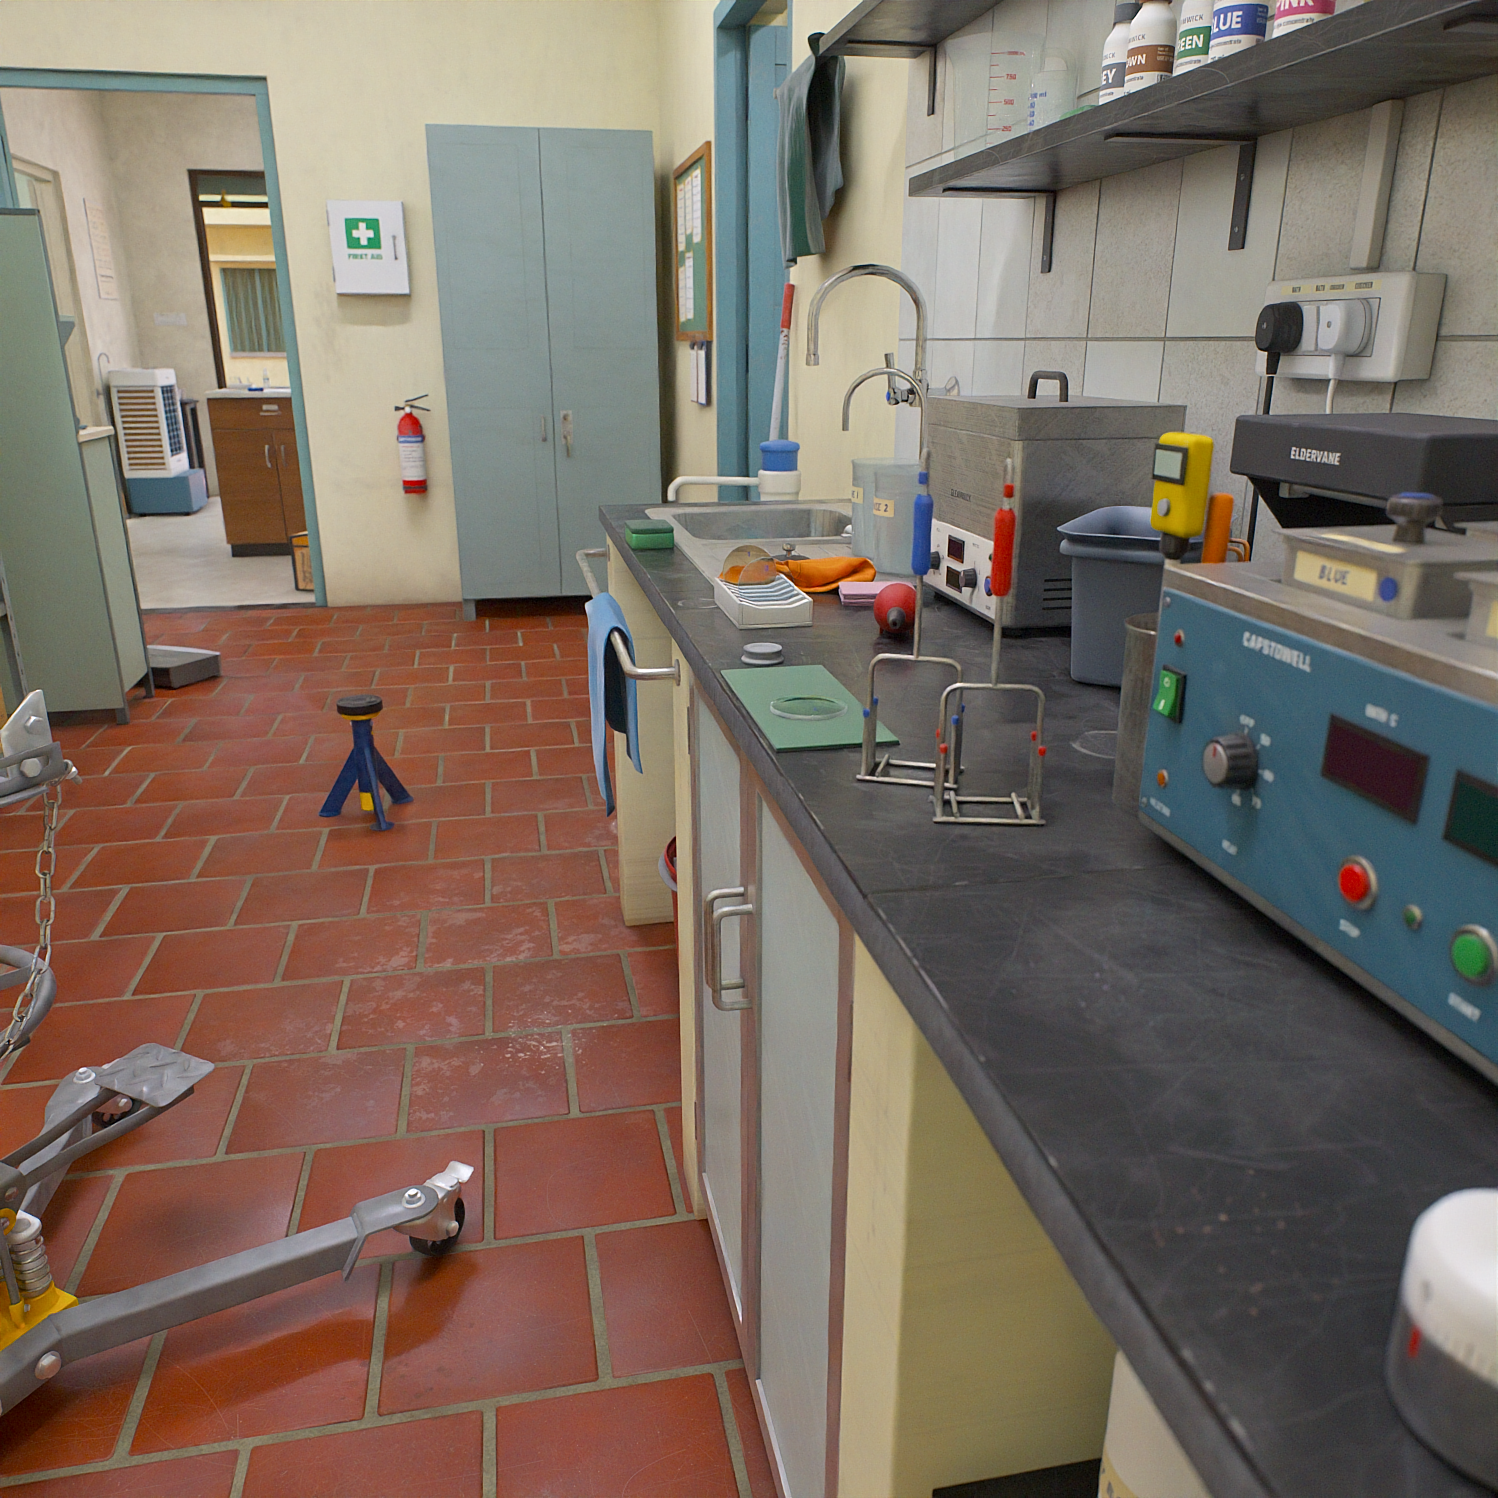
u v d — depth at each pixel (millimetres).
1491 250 958
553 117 5131
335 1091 1981
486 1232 1670
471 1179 1772
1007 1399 770
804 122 2525
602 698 1731
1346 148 1109
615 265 4921
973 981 599
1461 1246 339
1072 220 1630
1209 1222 436
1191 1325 390
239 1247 1640
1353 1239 427
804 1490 1093
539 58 5051
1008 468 731
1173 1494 637
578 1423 1373
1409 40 834
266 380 6979
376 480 5456
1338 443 829
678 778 1553
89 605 3731
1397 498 612
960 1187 707
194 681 4326
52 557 3667
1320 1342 383
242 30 4816
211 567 6574
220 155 8813
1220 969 610
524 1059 2068
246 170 8910
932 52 2070
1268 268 1231
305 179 5024
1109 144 1276
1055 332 1701
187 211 8884
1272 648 612
